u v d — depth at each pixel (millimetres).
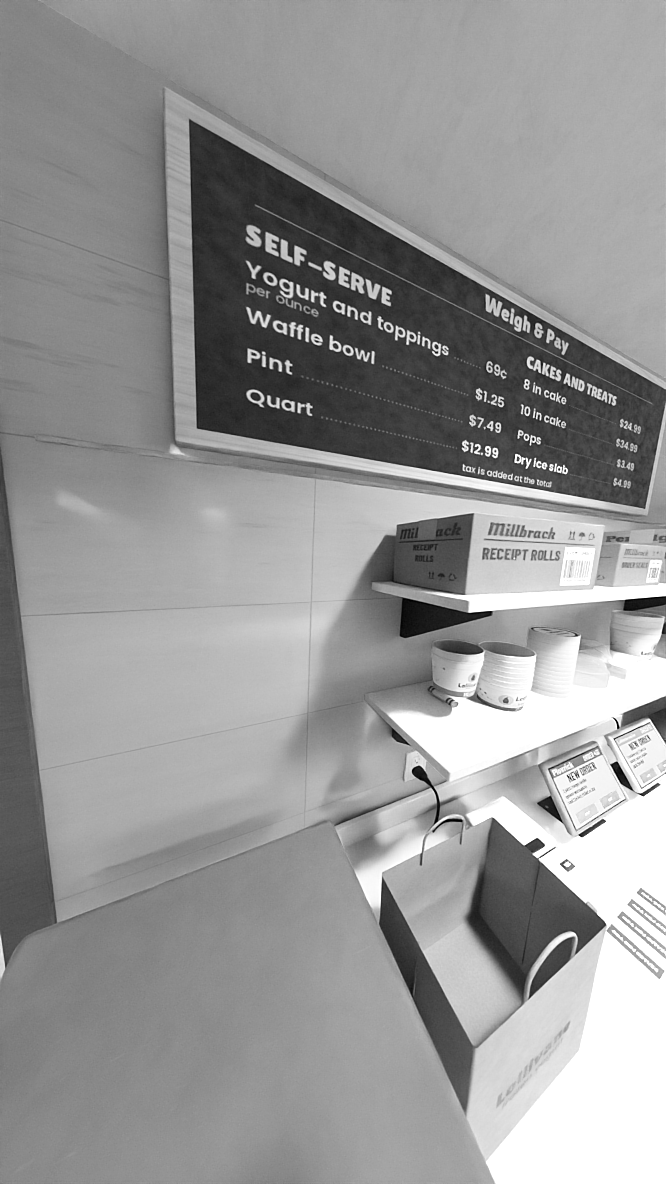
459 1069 302
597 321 754
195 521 472
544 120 411
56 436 390
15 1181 211
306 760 628
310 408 490
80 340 385
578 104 396
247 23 341
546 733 528
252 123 420
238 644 531
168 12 335
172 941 342
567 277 639
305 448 497
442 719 566
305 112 408
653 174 465
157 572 461
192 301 403
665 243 566
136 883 521
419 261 529
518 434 698
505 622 831
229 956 330
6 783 414
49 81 341
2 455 372
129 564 445
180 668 497
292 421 481
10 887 435
